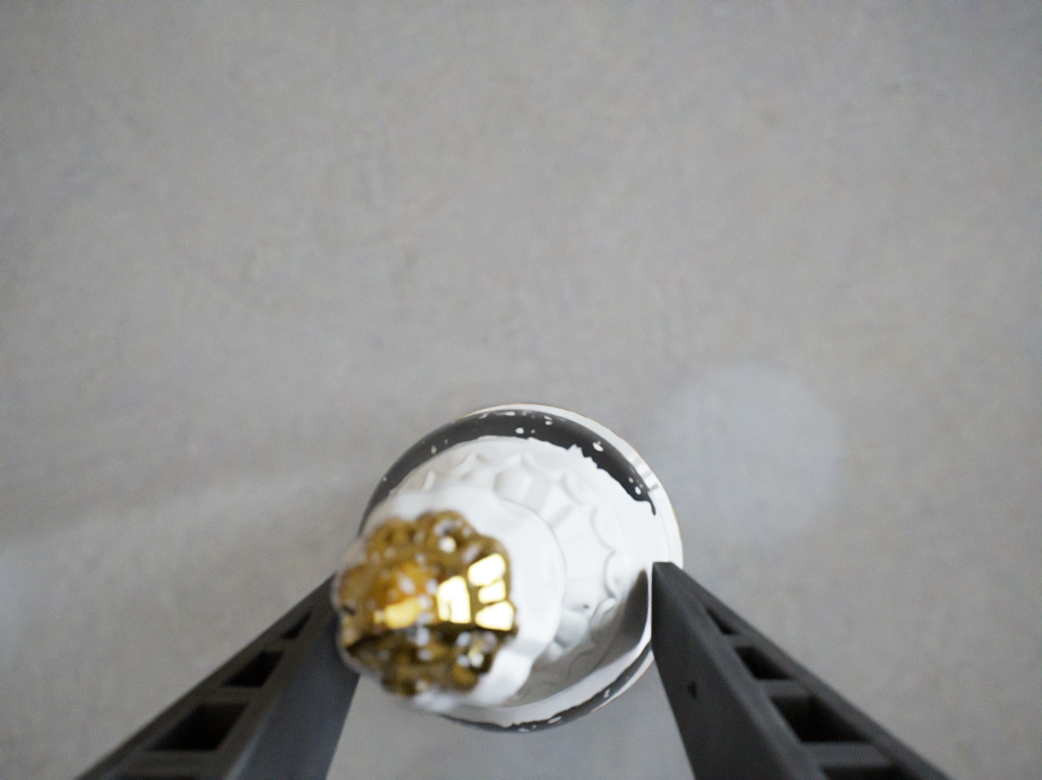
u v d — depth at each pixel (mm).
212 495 203
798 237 204
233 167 218
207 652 197
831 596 189
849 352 199
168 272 214
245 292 212
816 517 193
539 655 122
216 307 212
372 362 206
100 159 221
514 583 73
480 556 70
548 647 123
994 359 196
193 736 86
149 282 214
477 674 69
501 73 217
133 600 200
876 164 206
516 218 210
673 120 212
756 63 213
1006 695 183
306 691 99
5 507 207
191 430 207
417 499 81
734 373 200
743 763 86
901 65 210
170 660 197
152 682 197
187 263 214
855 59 211
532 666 124
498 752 189
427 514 72
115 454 207
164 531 203
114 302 214
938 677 185
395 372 206
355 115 218
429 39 221
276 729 86
